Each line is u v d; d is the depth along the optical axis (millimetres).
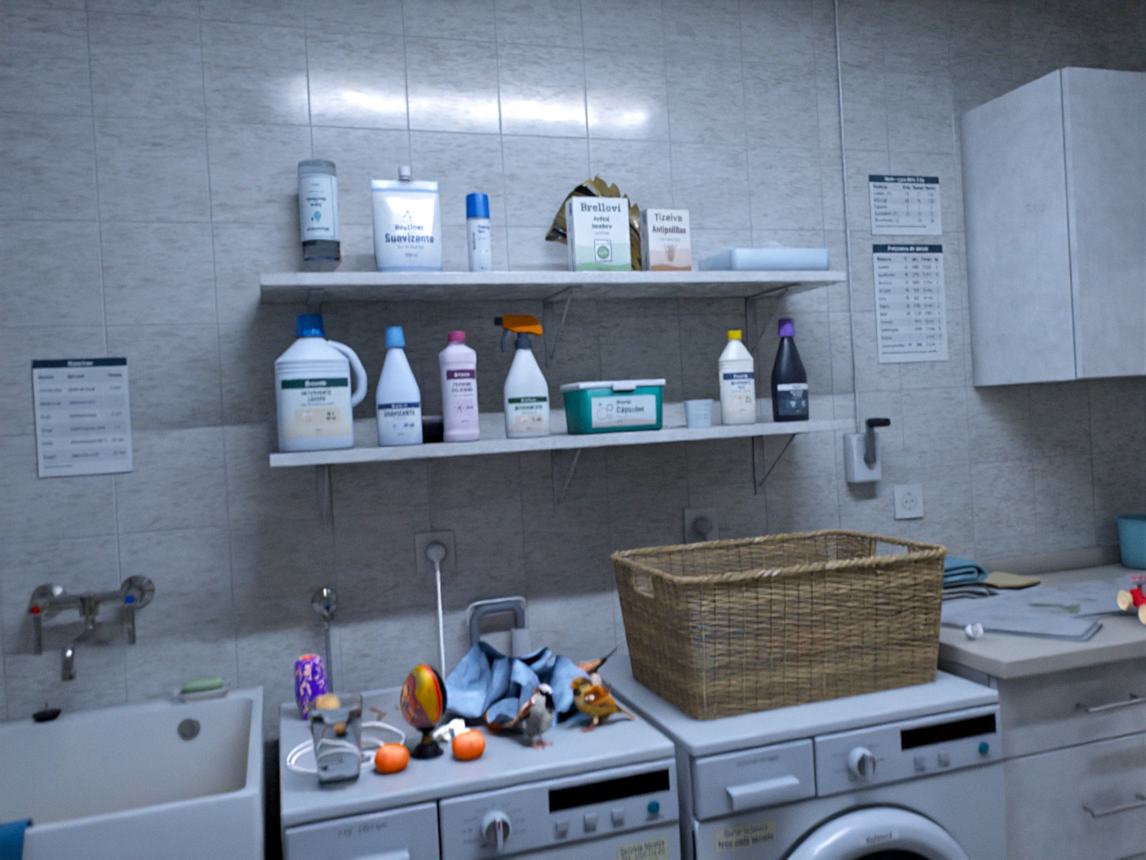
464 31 1992
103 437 1763
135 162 1789
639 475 2105
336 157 1906
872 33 2313
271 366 1862
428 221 1776
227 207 1840
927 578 1678
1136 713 1782
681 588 1549
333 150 1905
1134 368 2119
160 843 1249
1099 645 1721
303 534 1877
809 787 1520
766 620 1582
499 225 2011
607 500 2082
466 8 1994
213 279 1830
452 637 1969
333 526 1896
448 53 1981
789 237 2233
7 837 1191
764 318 2210
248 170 1853
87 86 1765
